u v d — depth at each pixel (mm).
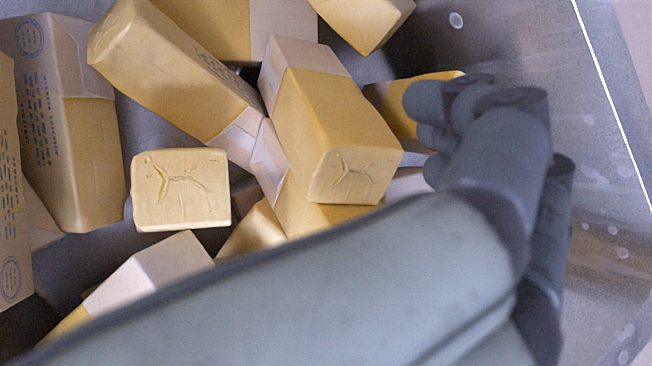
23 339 218
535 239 75
